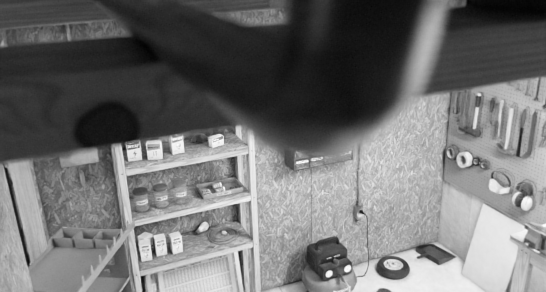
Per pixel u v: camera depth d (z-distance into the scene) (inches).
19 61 9.42
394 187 159.82
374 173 154.83
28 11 25.03
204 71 5.55
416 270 160.62
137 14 9.48
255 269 133.82
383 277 157.63
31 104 8.54
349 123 3.53
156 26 7.96
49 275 98.03
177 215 119.92
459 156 151.92
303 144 3.85
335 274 141.90
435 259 163.45
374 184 156.23
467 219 159.97
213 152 118.16
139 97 9.20
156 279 133.87
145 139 9.50
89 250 105.91
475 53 11.97
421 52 3.35
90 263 101.46
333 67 3.19
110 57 9.55
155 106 9.36
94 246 106.42
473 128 147.61
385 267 157.52
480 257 152.00
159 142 113.74
